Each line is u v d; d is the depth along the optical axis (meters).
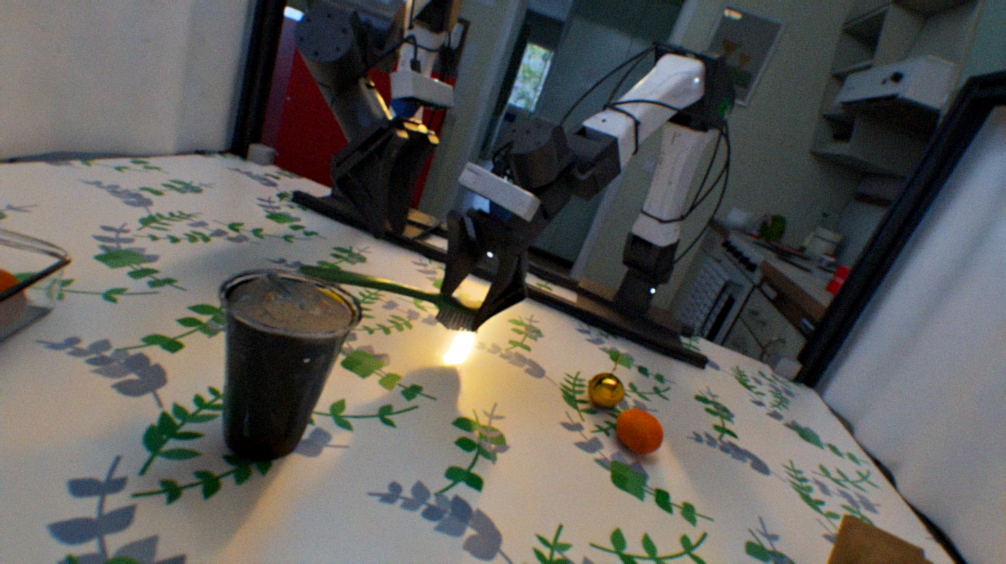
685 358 0.891
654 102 0.667
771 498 0.586
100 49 0.790
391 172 0.623
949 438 0.671
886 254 0.917
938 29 2.038
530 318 0.836
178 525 0.321
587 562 0.407
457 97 3.107
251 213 0.839
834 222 2.872
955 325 0.743
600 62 3.949
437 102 0.568
